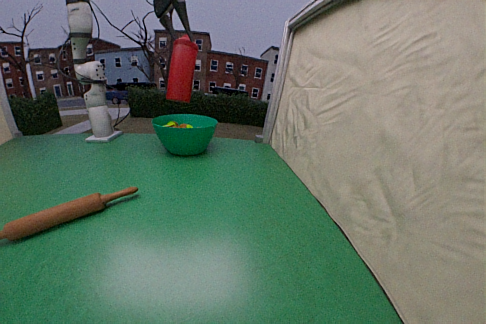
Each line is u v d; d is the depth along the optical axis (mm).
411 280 119
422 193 132
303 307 148
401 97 157
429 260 103
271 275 188
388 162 192
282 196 366
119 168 352
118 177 318
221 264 194
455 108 82
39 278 80
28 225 109
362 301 146
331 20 270
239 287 168
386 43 159
